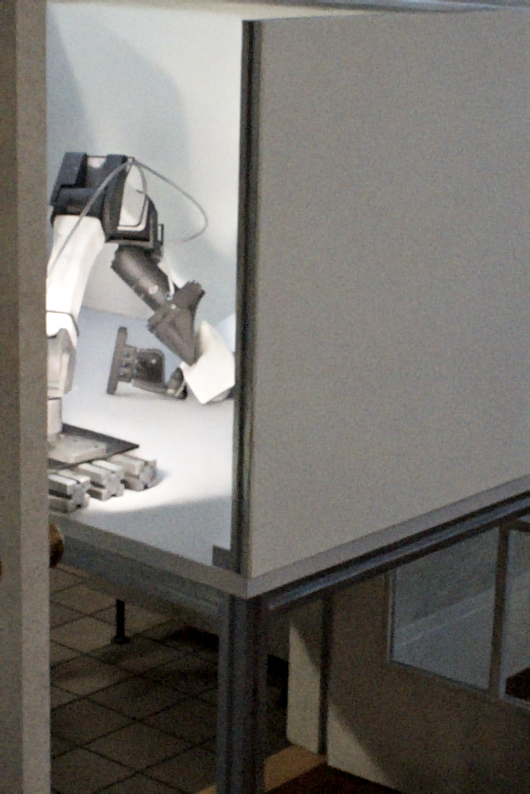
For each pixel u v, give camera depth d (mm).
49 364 2492
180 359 2944
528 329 2540
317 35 2082
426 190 2297
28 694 1845
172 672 3923
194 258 3400
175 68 3345
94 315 3538
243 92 2051
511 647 3934
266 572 2199
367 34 2150
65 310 2535
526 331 2537
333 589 2337
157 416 2857
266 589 2216
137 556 2304
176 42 3332
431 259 2334
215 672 3929
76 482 2410
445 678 3314
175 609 3881
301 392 2184
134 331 3416
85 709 3732
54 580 4433
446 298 2375
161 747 3574
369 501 2332
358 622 3386
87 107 3513
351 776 3476
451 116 2307
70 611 4243
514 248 2474
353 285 2221
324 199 2148
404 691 3349
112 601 4310
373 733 3414
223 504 2448
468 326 2426
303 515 2233
